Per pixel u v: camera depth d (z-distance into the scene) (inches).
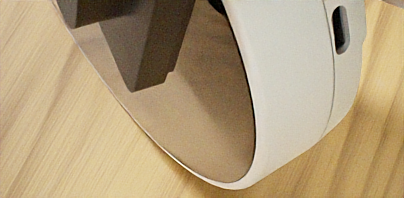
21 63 8.38
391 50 8.99
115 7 4.81
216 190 8.15
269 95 5.27
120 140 8.22
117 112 8.32
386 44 9.01
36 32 8.53
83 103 8.31
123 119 8.30
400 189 8.41
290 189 8.26
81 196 7.96
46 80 8.35
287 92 5.35
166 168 8.17
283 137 5.69
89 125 8.23
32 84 8.31
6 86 8.27
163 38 4.66
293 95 5.41
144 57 4.77
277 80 5.24
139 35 4.69
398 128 8.66
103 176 8.06
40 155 8.05
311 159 8.40
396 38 9.06
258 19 4.96
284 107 5.43
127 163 8.14
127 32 4.89
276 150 5.78
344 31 5.48
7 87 8.27
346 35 5.47
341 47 5.53
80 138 8.17
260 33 5.00
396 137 8.62
